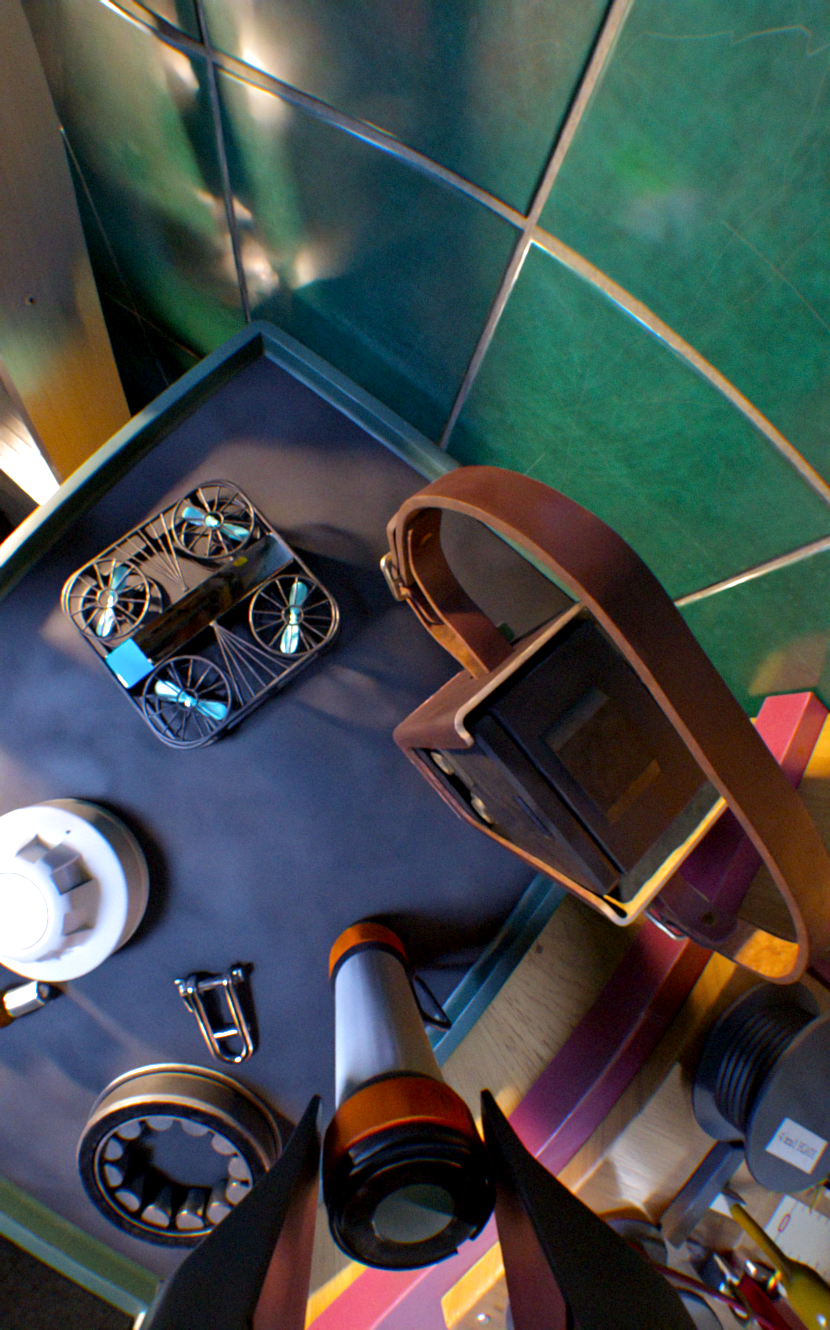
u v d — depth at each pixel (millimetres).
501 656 147
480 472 98
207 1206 198
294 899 245
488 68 107
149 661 231
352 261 213
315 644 257
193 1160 213
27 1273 721
